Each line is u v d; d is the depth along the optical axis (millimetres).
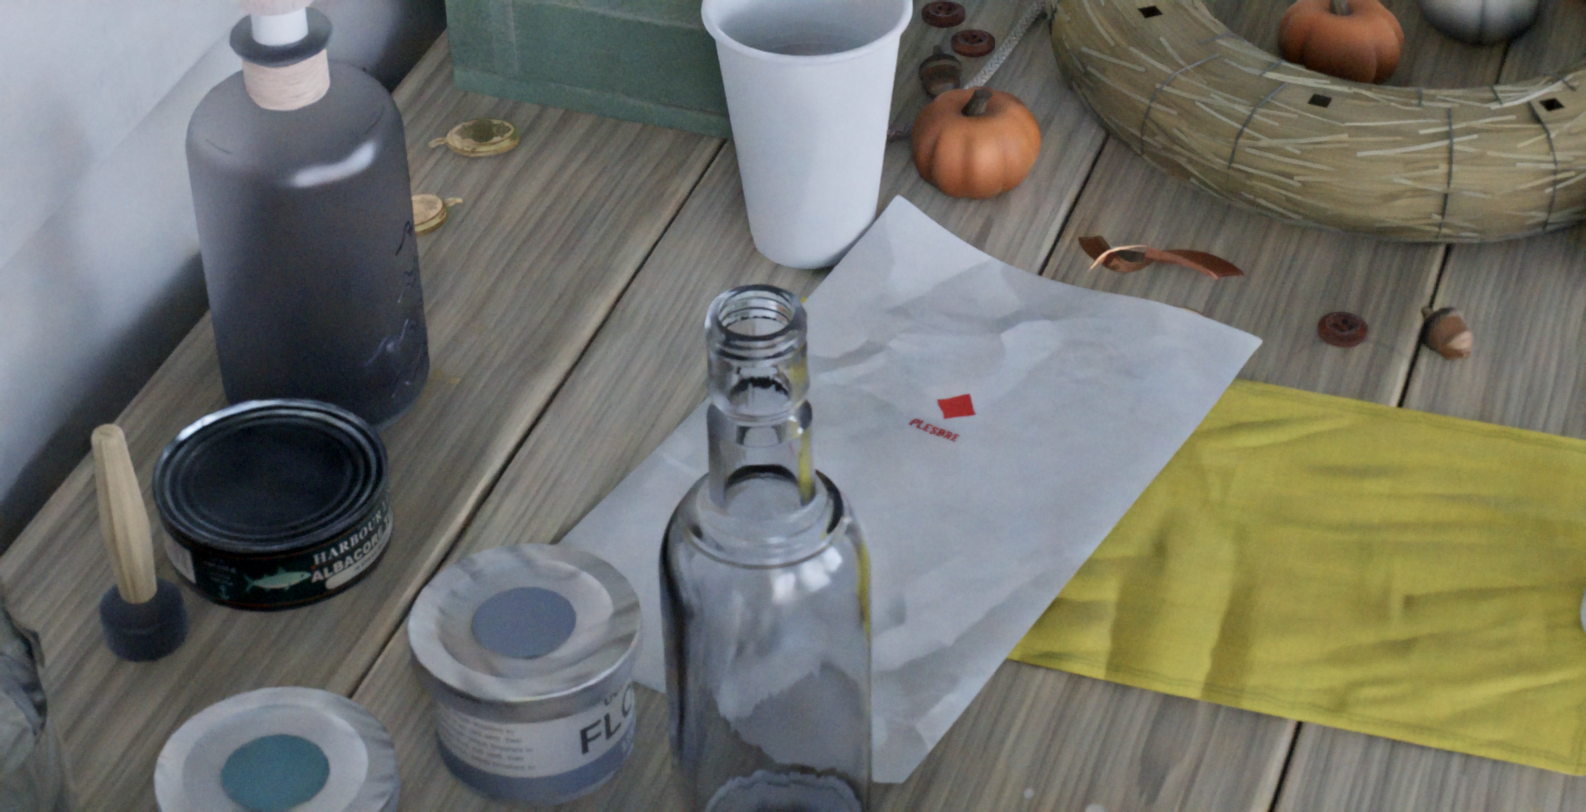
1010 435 1140
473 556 1012
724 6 1221
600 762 986
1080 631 1048
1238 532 1089
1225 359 1169
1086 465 1123
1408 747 994
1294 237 1246
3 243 1126
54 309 1185
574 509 1116
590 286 1234
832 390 1167
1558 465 1112
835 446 1138
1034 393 1161
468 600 995
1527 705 1006
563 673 961
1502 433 1130
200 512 1073
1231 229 1252
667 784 994
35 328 1173
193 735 940
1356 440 1131
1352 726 1002
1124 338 1183
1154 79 1267
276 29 1078
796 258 1235
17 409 1163
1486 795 972
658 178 1298
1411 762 987
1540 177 1210
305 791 921
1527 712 1003
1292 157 1225
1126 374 1166
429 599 993
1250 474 1117
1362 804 972
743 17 1233
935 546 1088
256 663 1049
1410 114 1231
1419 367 1169
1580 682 1013
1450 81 1342
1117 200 1273
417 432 1157
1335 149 1220
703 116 1319
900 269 1227
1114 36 1294
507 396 1174
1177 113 1254
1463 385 1158
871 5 1230
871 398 1162
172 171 1261
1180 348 1175
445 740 989
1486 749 989
